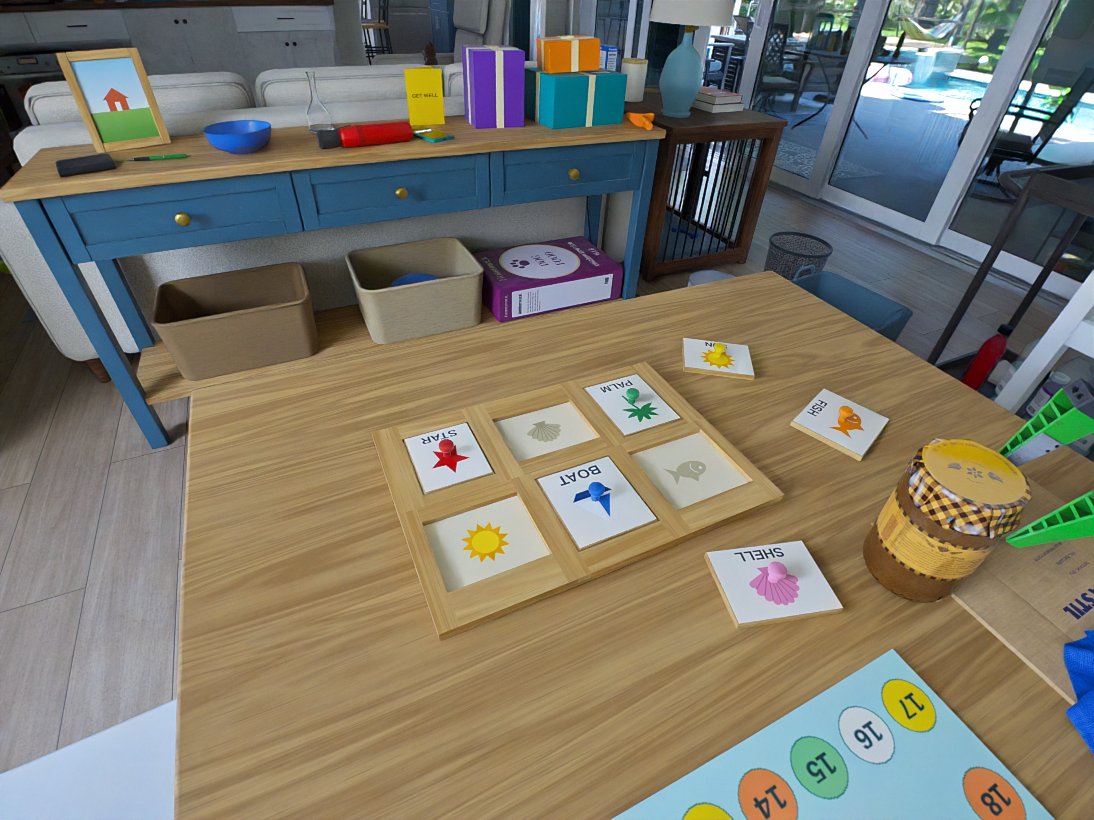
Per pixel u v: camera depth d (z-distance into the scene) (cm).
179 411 171.4
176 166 122.2
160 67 411.5
